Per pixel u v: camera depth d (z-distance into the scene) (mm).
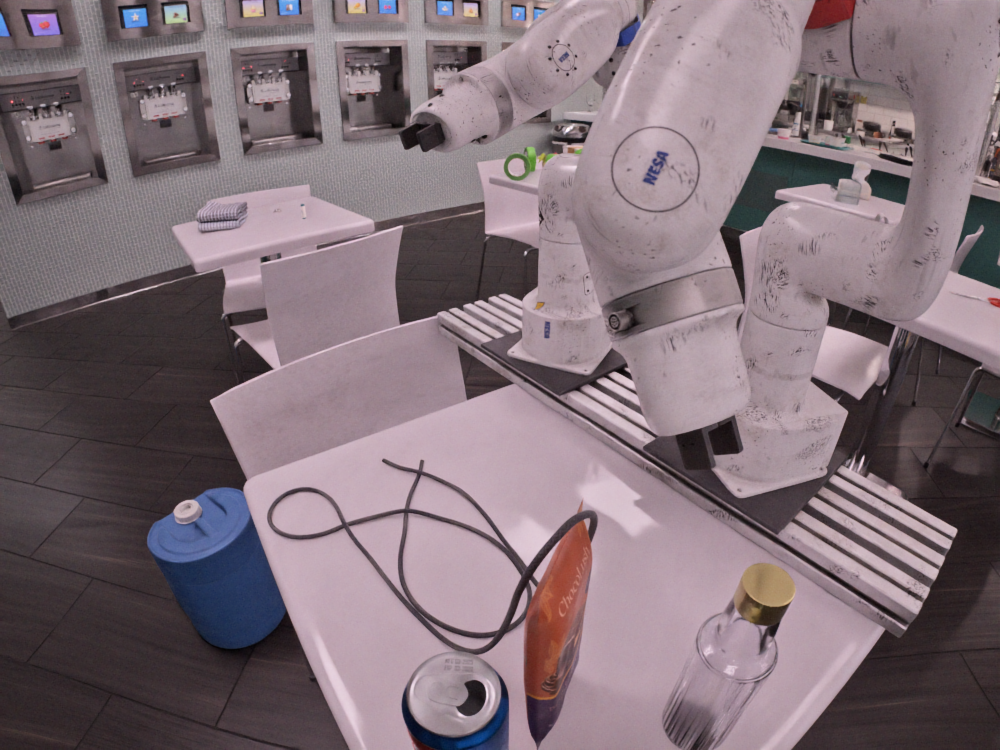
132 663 1093
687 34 209
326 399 863
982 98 262
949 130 276
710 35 207
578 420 704
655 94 213
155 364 2432
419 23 3830
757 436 505
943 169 293
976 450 1775
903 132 4669
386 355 924
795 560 483
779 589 267
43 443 1846
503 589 485
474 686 318
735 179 217
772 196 3837
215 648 1165
